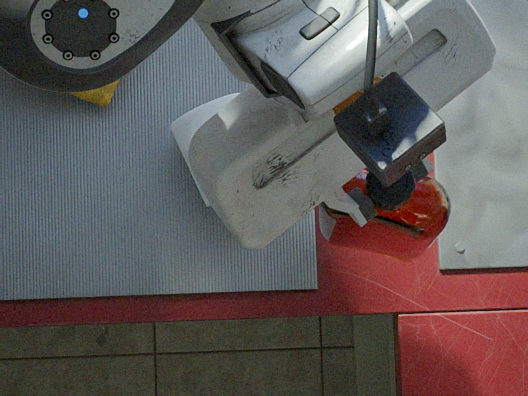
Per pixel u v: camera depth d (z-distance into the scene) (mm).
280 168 548
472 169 870
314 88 446
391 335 1048
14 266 860
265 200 552
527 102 874
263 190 548
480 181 869
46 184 865
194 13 457
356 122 479
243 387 1770
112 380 1769
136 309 863
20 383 1767
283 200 557
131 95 871
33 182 865
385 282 867
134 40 438
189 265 862
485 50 567
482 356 863
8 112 869
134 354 1772
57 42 431
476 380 862
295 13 468
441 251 865
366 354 1658
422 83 559
